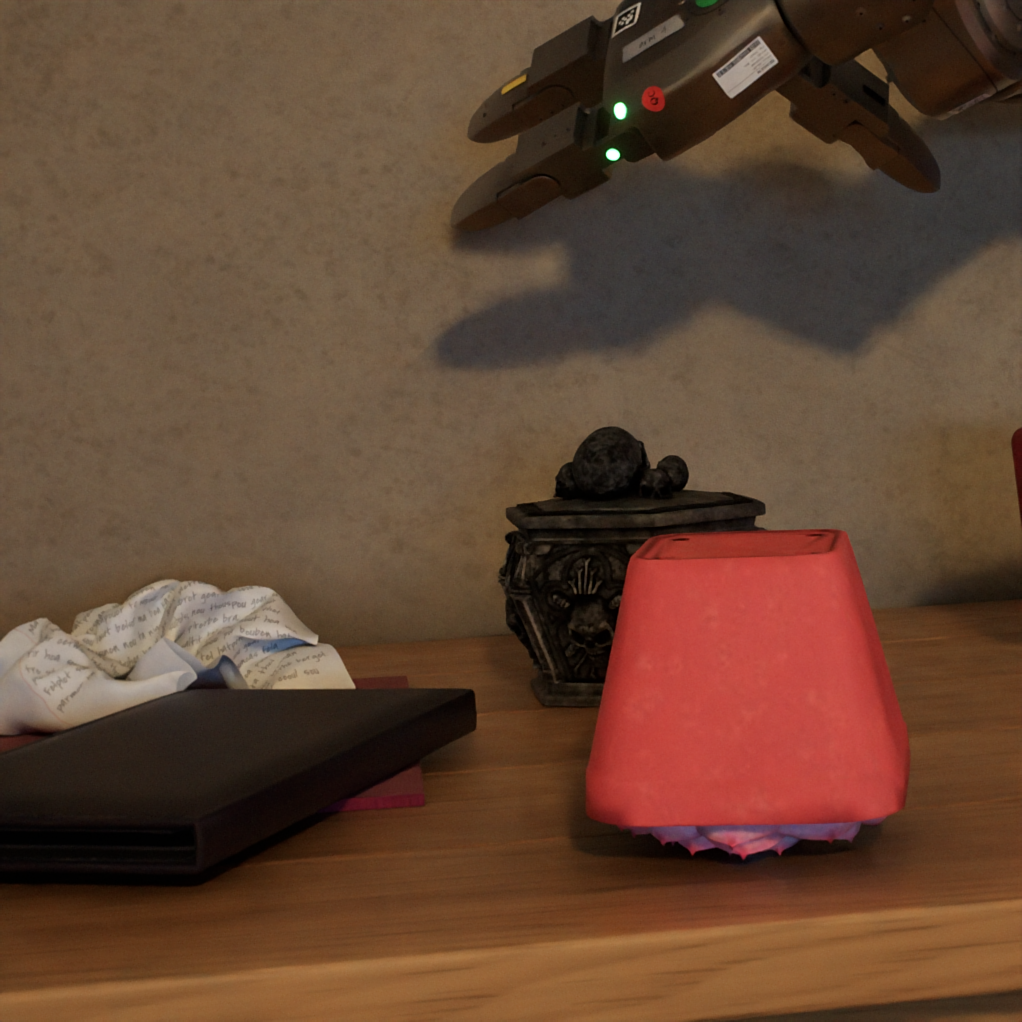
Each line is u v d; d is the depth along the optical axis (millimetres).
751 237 1221
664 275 1214
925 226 1237
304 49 1177
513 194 1009
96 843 685
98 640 999
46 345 1162
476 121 1070
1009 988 615
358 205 1185
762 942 602
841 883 640
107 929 628
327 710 822
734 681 652
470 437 1200
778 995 604
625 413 1214
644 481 964
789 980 604
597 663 948
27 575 1165
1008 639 1091
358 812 766
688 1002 600
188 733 787
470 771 831
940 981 611
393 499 1195
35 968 592
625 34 996
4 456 1161
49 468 1165
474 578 1204
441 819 749
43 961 598
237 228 1175
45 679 908
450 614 1203
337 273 1185
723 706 651
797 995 605
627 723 655
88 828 669
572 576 945
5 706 914
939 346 1242
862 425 1236
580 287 1207
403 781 794
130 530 1173
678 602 657
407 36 1186
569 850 696
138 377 1170
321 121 1180
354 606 1194
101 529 1170
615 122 980
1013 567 1254
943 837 690
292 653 985
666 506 950
